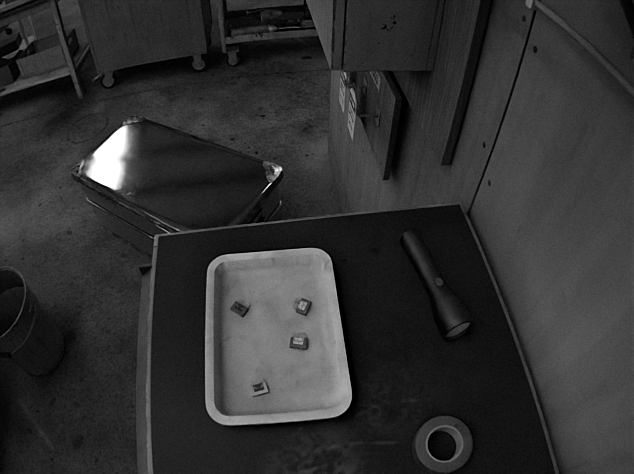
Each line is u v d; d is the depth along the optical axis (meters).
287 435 0.420
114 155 1.559
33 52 2.391
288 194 1.911
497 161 0.531
